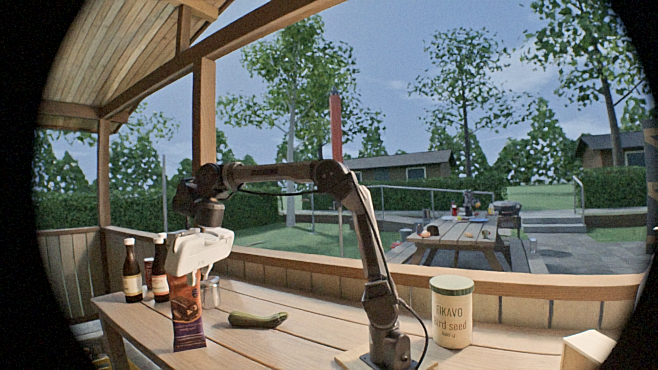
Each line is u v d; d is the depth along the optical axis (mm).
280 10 1085
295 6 1044
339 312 803
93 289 2082
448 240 2288
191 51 1422
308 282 1031
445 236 2432
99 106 2233
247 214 8970
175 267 516
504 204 4561
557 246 4439
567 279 634
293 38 8264
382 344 513
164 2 1540
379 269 526
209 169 582
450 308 579
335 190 526
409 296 836
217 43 1299
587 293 573
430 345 599
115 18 1490
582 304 603
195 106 1365
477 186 8444
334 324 729
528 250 2809
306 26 8692
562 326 623
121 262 2000
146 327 691
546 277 668
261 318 724
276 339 657
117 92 2161
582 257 3663
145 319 740
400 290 849
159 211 6470
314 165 552
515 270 2223
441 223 3216
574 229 5361
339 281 965
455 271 791
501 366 493
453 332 575
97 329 2100
